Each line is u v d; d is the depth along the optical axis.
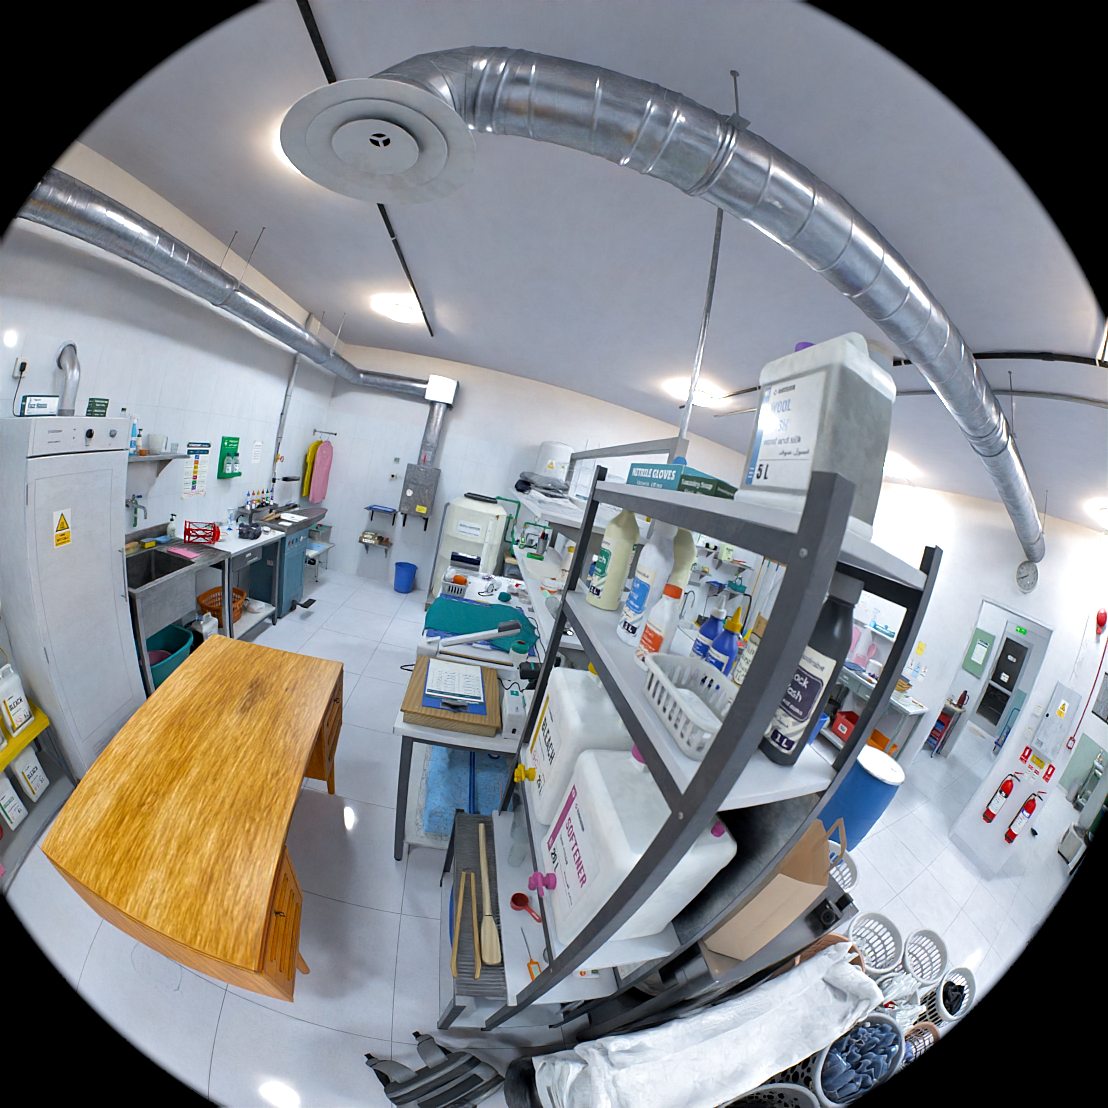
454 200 1.237
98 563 0.898
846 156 0.364
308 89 0.381
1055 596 0.917
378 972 0.780
